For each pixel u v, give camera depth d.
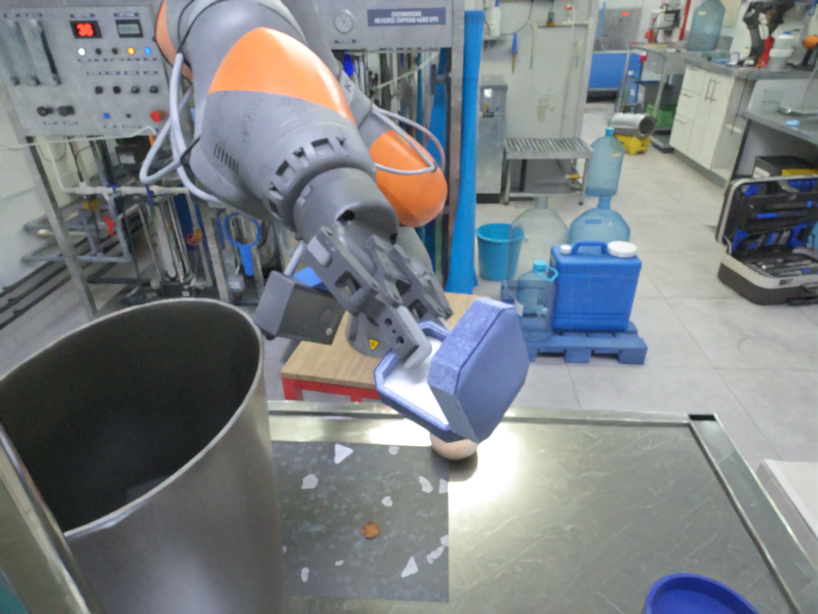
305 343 1.207
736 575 0.566
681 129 4.778
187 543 0.354
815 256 2.807
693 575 0.542
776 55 3.630
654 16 6.362
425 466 0.709
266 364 2.280
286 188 0.415
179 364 0.531
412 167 0.941
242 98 0.443
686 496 0.656
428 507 0.652
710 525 0.620
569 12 3.668
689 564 0.578
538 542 0.606
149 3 1.774
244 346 0.497
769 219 2.704
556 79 3.924
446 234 2.175
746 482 0.665
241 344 0.500
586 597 0.550
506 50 3.850
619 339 2.222
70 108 1.967
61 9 1.801
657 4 6.837
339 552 0.601
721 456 0.703
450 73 1.860
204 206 2.128
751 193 2.704
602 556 0.589
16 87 1.942
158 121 1.941
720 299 2.671
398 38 1.772
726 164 4.227
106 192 2.178
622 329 2.265
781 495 0.680
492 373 0.280
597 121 6.536
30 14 1.815
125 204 3.161
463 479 0.688
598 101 7.769
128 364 0.507
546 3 3.686
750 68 3.792
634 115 5.028
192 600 0.385
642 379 2.130
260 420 0.418
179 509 0.335
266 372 2.230
